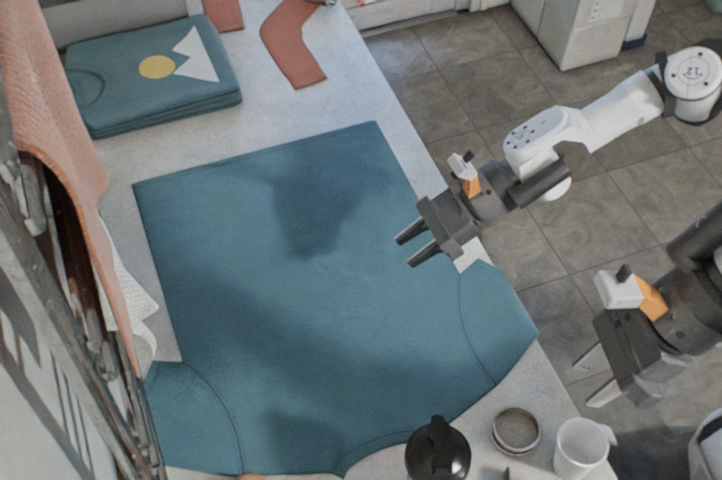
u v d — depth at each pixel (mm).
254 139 1764
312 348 1464
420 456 1143
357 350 1463
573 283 2557
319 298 1526
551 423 1395
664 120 2985
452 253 1318
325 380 1427
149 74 1819
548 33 3123
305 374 1433
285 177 1697
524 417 1400
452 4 3297
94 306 785
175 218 1627
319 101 1836
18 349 886
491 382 1433
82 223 710
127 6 1872
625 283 803
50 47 890
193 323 1488
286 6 2021
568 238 2659
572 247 2638
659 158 2875
